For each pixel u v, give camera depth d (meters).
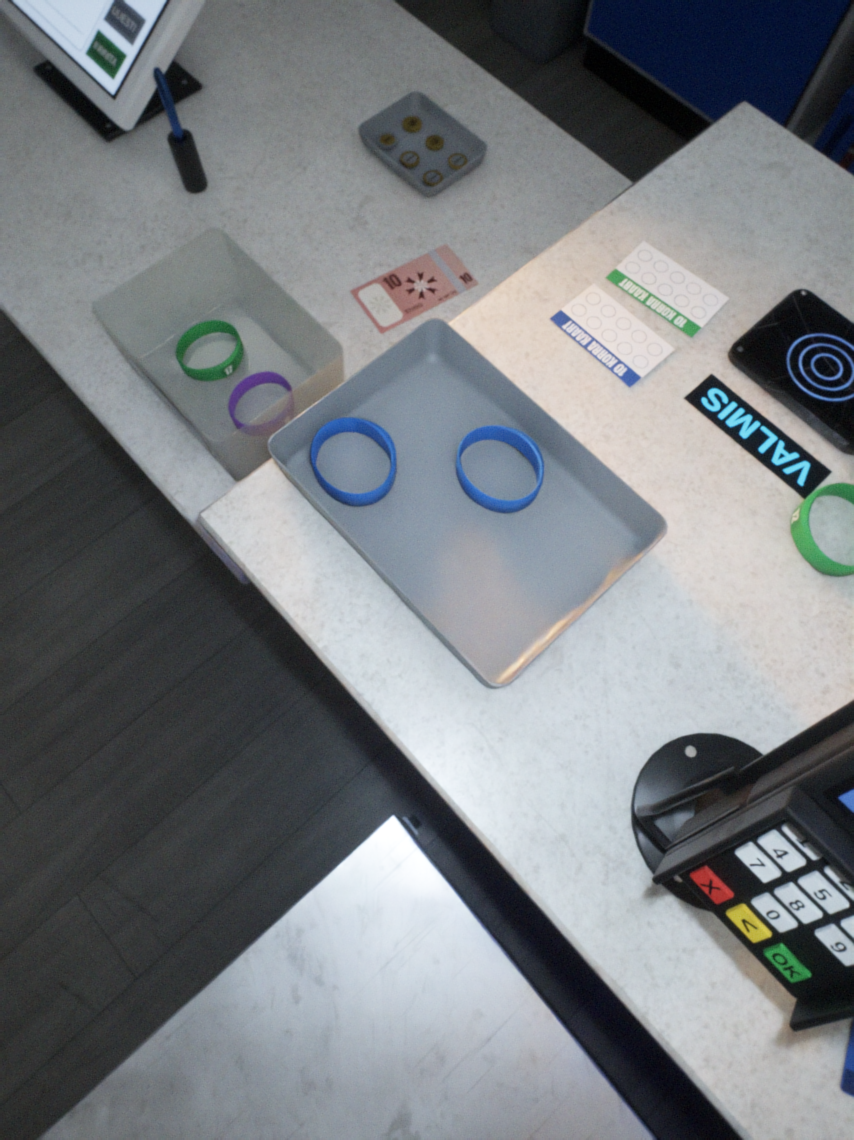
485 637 0.499
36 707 1.364
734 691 0.491
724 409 0.567
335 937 0.536
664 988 0.429
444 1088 0.504
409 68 0.907
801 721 0.484
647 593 0.514
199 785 1.320
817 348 0.575
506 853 0.453
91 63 0.788
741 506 0.539
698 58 1.683
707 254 0.621
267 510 0.531
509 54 2.000
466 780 0.468
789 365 0.569
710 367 0.581
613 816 0.461
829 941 0.291
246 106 0.880
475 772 0.469
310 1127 0.495
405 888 0.548
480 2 2.073
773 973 0.318
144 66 0.763
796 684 0.493
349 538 0.485
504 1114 0.500
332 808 1.310
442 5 2.066
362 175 0.844
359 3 0.948
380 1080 0.505
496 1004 0.523
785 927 0.302
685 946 0.436
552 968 1.227
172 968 1.218
